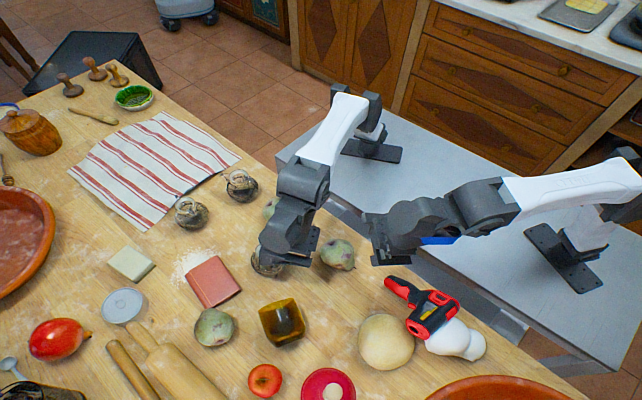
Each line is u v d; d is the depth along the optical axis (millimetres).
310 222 656
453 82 1769
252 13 2714
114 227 901
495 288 868
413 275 819
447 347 671
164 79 2525
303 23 2194
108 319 741
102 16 3016
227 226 898
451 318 701
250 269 832
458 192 550
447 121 1956
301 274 823
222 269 813
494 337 740
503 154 1861
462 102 1803
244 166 1009
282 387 692
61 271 835
